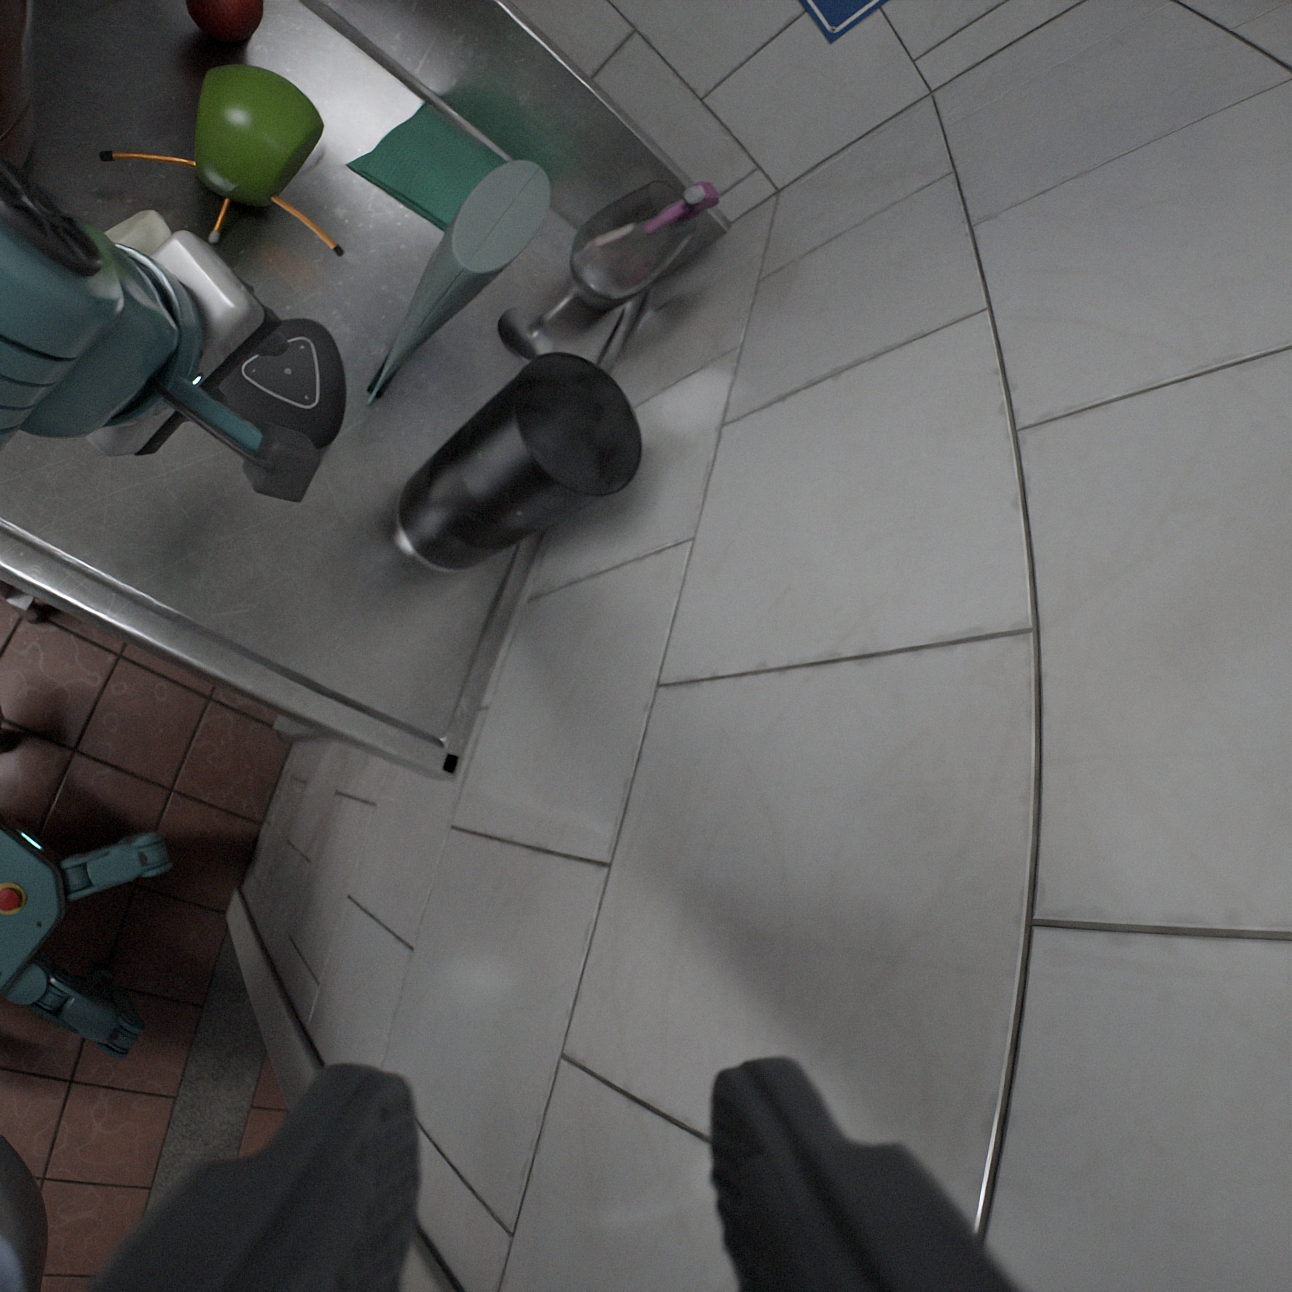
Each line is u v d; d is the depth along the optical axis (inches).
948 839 7.23
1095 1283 3.60
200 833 38.34
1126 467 7.33
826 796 8.97
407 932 16.54
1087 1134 4.40
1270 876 4.31
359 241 18.35
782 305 17.48
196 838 38.06
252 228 15.58
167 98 13.42
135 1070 31.07
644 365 23.53
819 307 15.79
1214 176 7.58
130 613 12.46
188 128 13.97
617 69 19.51
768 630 11.58
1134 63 10.18
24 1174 7.48
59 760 32.10
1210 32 8.62
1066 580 7.48
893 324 12.94
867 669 9.49
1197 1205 3.43
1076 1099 4.65
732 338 18.83
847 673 9.75
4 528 10.50
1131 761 5.89
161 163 13.43
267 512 15.64
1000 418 9.50
